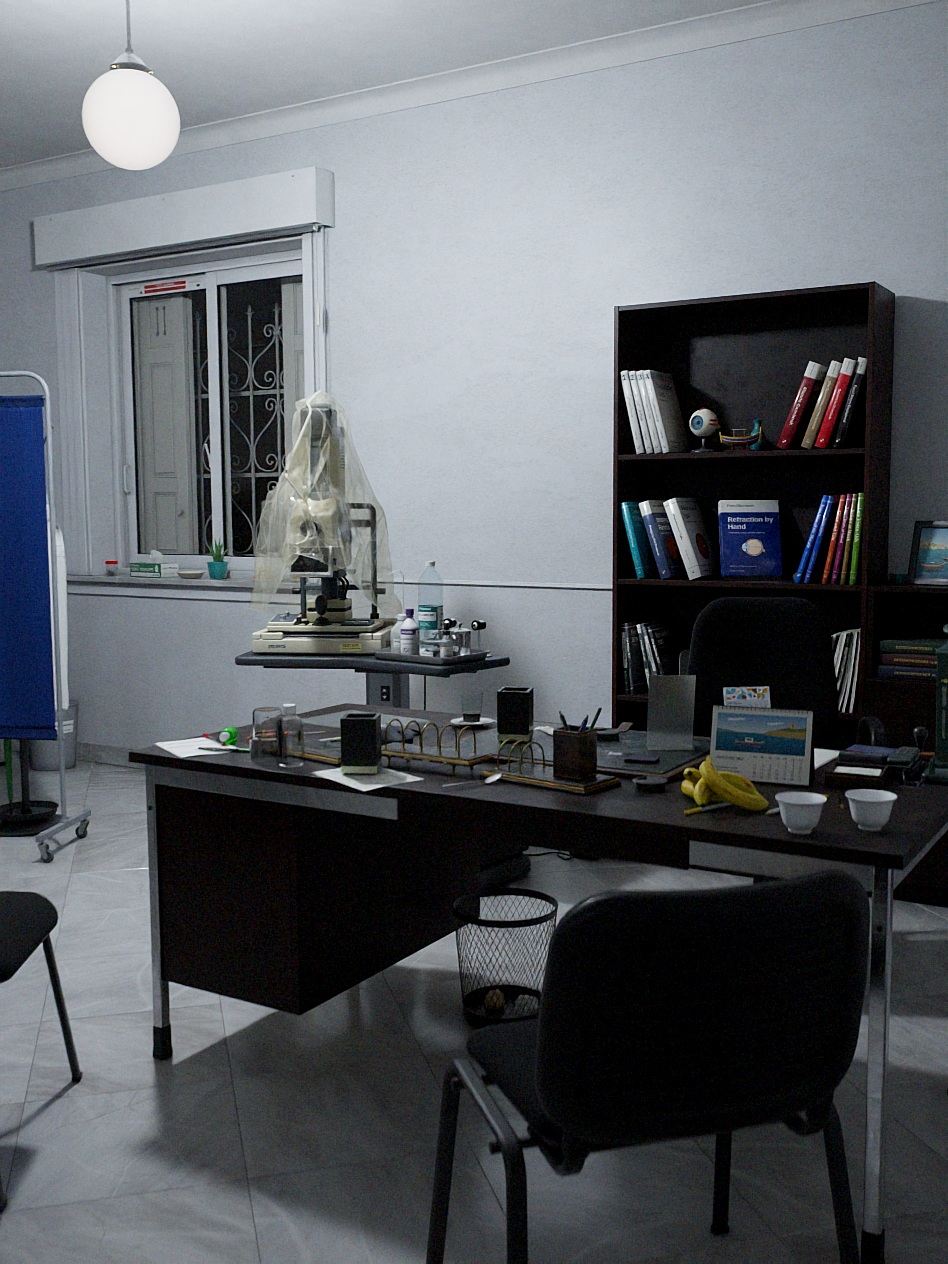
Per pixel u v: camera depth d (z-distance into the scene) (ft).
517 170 16.362
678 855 7.411
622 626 15.210
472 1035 6.674
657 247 15.464
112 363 21.156
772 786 8.314
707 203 15.088
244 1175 8.150
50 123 18.605
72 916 13.350
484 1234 7.474
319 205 17.610
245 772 9.023
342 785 8.573
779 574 14.432
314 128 17.974
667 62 15.188
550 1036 5.307
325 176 17.693
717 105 14.918
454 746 9.489
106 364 21.179
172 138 12.249
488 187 16.605
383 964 10.004
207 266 19.883
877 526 13.813
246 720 19.655
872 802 7.074
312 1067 9.716
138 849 15.965
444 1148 6.744
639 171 15.497
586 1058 5.343
